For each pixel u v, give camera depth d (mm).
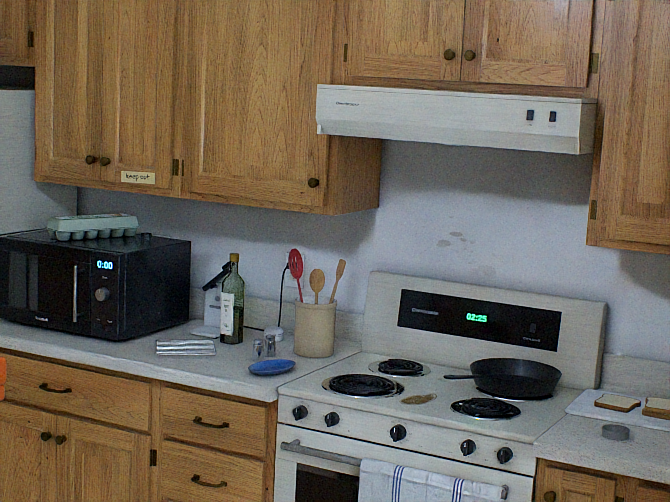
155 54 3635
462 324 3521
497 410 3061
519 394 3190
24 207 3993
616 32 2947
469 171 3527
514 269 3496
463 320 3520
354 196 3522
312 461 3205
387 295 3640
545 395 3264
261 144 3483
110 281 3591
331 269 3794
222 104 3532
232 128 3525
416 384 3323
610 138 2986
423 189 3606
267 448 3280
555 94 3061
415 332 3591
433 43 3190
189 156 3610
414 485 2988
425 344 3575
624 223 2995
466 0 3125
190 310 4055
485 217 3520
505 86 3123
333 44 3347
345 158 3439
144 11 3628
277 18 3407
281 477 3260
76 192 4225
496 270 3523
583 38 2988
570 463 2812
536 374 3386
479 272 3550
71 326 3687
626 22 2932
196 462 3379
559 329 3383
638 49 2934
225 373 3342
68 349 3528
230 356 3539
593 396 3253
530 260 3469
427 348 3574
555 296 3409
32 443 3680
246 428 3282
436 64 3188
